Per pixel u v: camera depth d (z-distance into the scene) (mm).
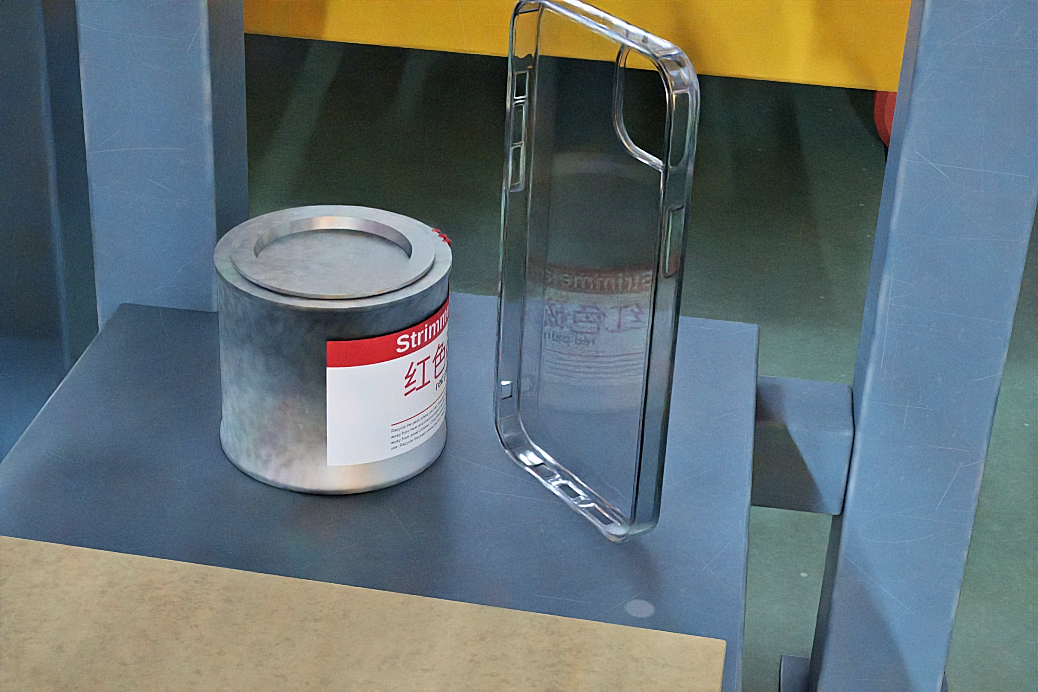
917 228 648
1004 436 1014
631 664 482
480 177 1305
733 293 1157
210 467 607
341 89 1449
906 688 742
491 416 645
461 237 1213
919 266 655
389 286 572
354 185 1282
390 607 499
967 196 640
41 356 799
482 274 1165
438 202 1262
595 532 584
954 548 708
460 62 1518
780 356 1085
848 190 1314
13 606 492
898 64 918
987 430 682
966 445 686
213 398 648
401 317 574
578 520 589
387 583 554
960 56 617
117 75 665
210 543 569
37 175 757
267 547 568
